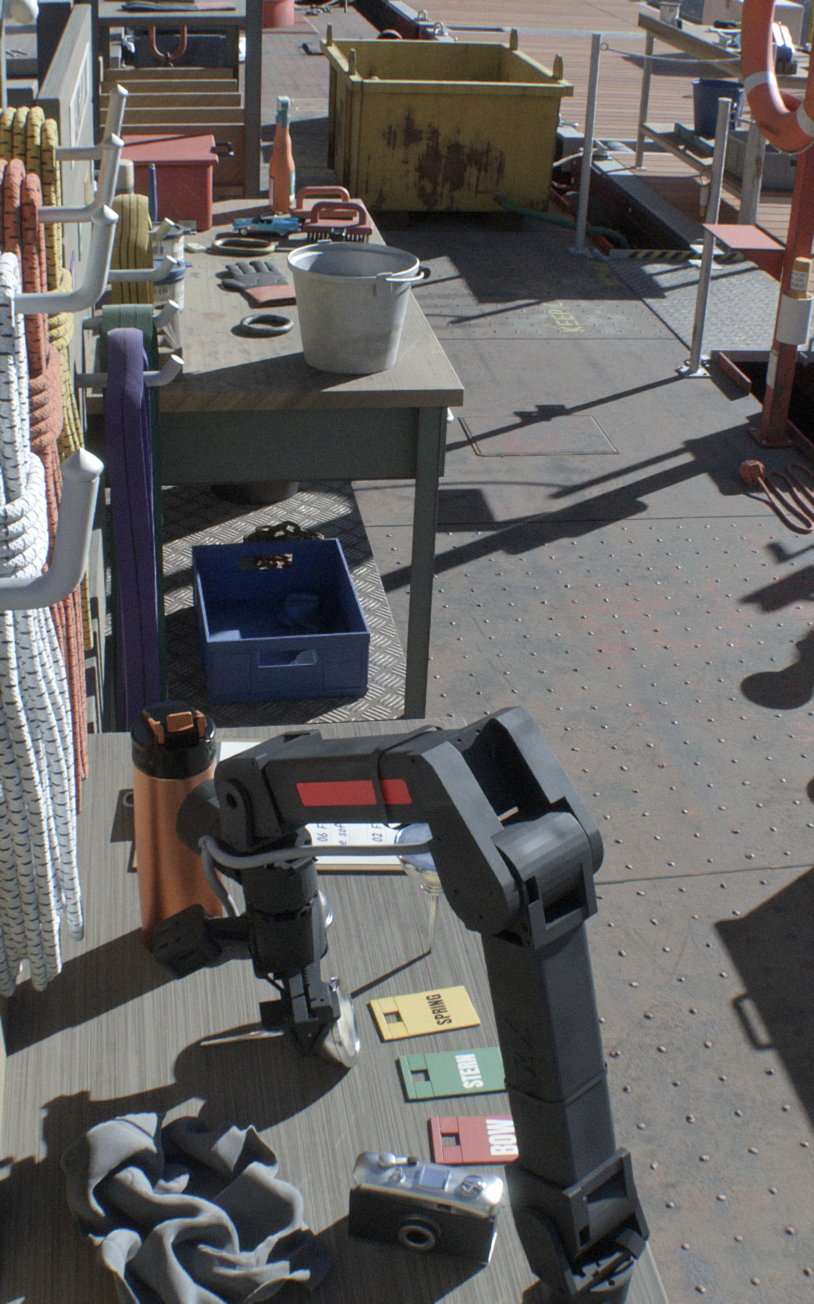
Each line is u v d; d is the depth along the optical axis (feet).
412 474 8.663
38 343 3.280
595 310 18.968
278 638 9.168
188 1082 3.964
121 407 5.178
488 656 11.280
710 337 18.191
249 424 8.365
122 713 5.849
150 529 5.441
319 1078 4.005
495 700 10.742
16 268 2.723
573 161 27.824
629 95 34.044
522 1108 3.134
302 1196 3.636
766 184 22.154
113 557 6.300
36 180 3.216
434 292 19.327
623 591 12.285
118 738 5.416
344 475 8.600
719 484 14.296
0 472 2.690
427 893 4.336
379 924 4.588
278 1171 3.705
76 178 5.626
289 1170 3.710
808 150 13.873
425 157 21.274
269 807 3.490
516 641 11.495
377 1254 3.485
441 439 8.596
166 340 8.268
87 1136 3.479
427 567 8.798
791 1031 7.868
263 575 10.410
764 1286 6.374
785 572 12.716
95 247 2.654
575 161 27.692
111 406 5.175
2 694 2.807
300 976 3.786
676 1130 7.228
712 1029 7.876
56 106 4.586
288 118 11.271
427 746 2.990
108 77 14.231
